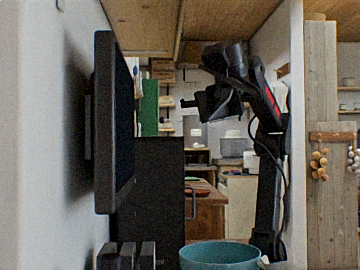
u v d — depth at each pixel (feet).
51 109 1.645
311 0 11.837
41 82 1.509
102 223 3.041
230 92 2.334
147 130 6.965
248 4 12.129
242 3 12.039
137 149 3.438
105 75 1.826
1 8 1.322
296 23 11.175
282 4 11.842
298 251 10.984
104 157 1.815
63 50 1.855
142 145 3.442
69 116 1.968
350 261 11.067
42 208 1.511
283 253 3.174
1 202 1.303
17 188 1.309
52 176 1.653
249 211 12.220
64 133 1.863
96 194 1.810
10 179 1.307
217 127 16.238
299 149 11.072
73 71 2.065
